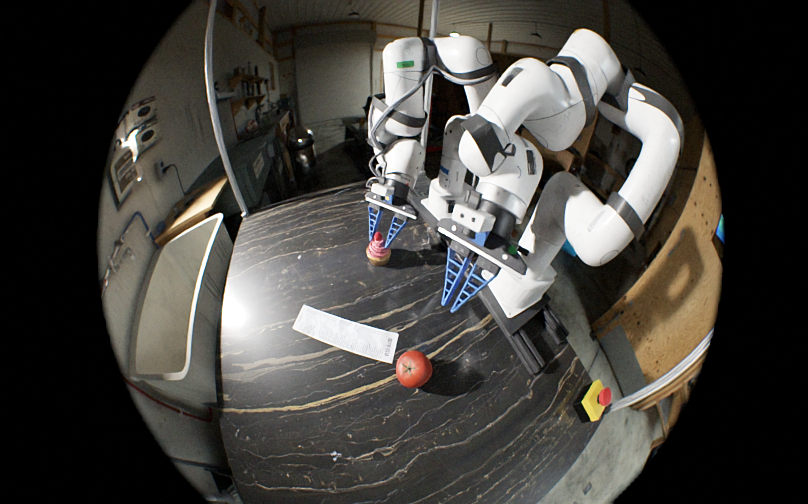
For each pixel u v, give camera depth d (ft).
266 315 1.155
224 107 3.406
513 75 0.462
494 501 0.384
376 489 0.495
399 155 1.321
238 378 0.766
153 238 0.945
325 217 2.002
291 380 0.884
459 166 1.599
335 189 2.428
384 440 0.729
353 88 17.970
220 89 2.832
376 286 1.457
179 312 1.196
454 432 0.771
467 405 0.887
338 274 1.503
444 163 1.643
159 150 0.913
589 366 2.846
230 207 2.648
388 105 1.075
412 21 13.403
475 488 0.486
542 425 0.712
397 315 1.303
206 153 2.758
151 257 0.894
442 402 0.906
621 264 5.504
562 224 0.737
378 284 1.472
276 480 0.361
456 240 0.885
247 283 1.310
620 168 8.943
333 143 12.010
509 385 0.955
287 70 12.829
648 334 1.614
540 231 0.921
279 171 5.212
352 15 8.839
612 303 4.087
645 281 1.947
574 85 0.380
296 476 0.441
